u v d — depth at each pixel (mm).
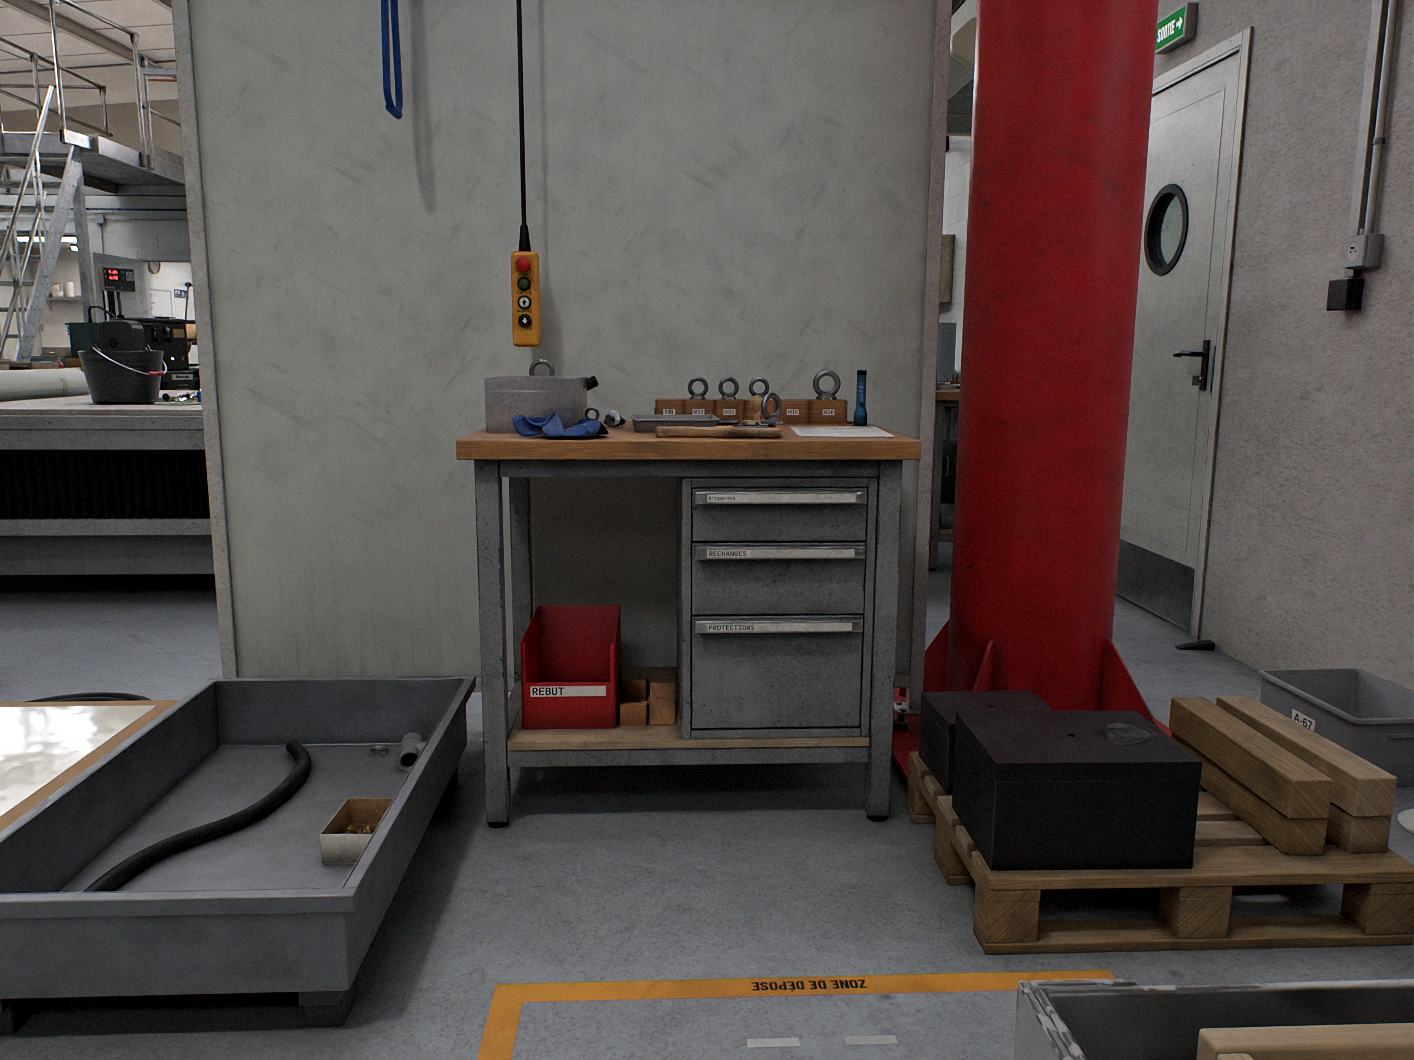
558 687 2303
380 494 2782
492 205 2671
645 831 2266
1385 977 1749
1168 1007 341
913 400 2808
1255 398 3449
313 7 2573
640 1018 1631
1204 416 3771
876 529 2213
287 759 2439
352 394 2734
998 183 2476
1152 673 3403
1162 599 4086
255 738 2520
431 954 1801
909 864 2126
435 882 2044
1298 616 3221
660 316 2738
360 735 2531
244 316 2688
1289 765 1901
